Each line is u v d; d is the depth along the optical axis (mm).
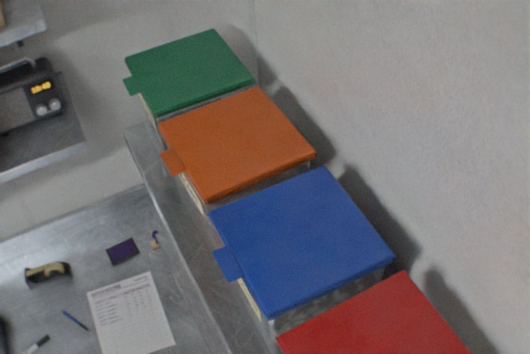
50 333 1682
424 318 619
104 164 1824
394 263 813
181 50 978
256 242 701
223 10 1099
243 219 726
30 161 1339
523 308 552
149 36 1584
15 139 1396
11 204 1746
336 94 785
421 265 737
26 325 1701
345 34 695
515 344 586
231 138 824
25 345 1653
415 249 737
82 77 1570
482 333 647
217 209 738
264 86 1048
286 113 995
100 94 1638
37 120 1410
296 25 817
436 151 608
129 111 1730
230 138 825
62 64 1511
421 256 728
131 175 1912
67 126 1416
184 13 1391
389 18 592
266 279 665
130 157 1857
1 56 1401
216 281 862
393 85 639
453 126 561
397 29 587
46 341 1651
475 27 472
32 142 1384
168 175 1012
